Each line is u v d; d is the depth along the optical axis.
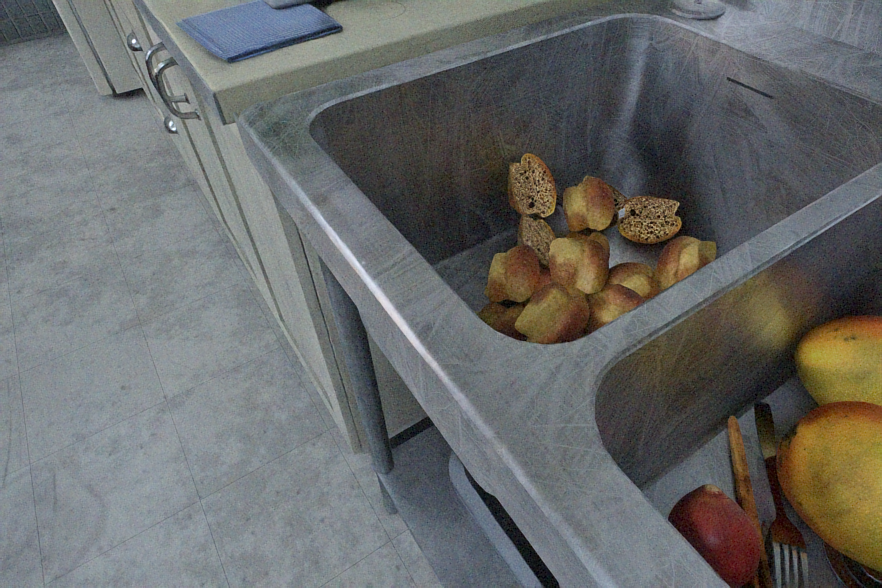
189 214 1.867
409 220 0.665
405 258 0.363
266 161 0.468
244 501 1.166
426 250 0.712
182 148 1.723
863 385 0.479
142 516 1.148
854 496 0.421
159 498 1.174
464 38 0.641
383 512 1.144
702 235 0.722
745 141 0.622
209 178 1.412
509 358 0.304
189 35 0.613
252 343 1.467
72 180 2.025
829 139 0.547
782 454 0.486
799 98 0.556
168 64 0.856
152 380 1.390
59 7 2.140
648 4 0.681
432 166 0.635
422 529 0.932
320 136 0.506
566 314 0.533
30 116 2.376
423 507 0.959
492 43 0.607
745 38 0.603
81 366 1.425
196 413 1.319
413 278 0.350
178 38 0.608
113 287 1.627
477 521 0.805
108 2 1.829
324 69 0.569
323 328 0.830
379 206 0.626
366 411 0.843
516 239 0.774
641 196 0.746
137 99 2.467
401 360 0.355
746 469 0.523
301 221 0.447
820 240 0.387
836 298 0.525
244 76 0.537
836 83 0.526
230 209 1.180
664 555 0.231
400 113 0.570
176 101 0.963
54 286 1.635
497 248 0.761
